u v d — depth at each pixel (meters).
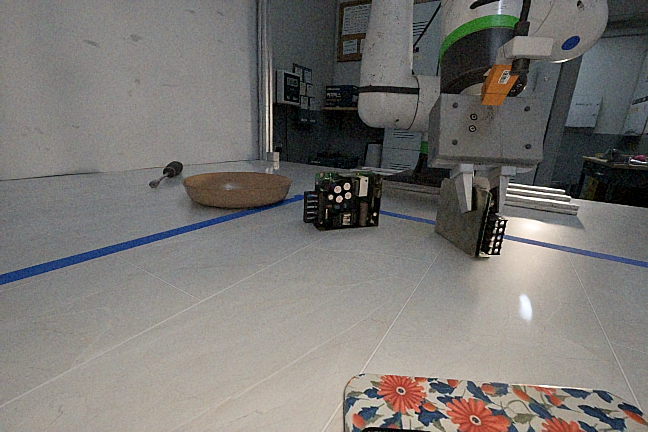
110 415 0.143
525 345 0.206
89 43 0.700
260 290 0.258
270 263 0.309
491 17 0.341
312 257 0.329
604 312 0.252
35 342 0.186
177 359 0.178
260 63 1.135
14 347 0.181
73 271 0.273
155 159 0.891
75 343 0.187
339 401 0.156
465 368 0.183
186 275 0.276
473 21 0.349
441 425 0.134
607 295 0.280
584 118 4.499
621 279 0.315
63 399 0.150
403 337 0.208
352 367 0.179
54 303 0.225
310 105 2.270
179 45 0.884
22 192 0.534
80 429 0.136
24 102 0.630
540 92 1.518
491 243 0.338
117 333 0.197
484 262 0.339
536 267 0.333
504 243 0.404
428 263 0.329
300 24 2.108
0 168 0.618
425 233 0.428
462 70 0.350
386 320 0.226
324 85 2.505
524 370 0.184
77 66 0.691
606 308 0.258
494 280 0.298
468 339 0.209
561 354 0.199
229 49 1.036
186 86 0.925
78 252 0.311
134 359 0.177
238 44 1.060
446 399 0.148
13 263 0.282
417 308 0.243
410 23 0.656
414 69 1.808
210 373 0.170
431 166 0.387
